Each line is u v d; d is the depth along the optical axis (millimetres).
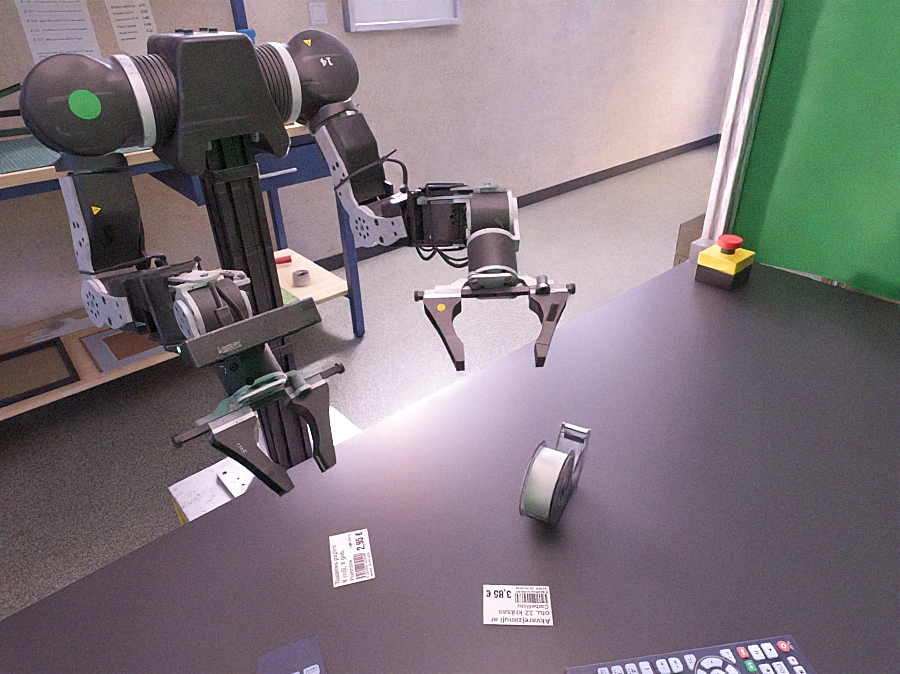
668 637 479
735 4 4762
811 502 599
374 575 536
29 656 478
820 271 1050
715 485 622
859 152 941
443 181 3411
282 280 2505
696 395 758
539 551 555
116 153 672
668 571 532
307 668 442
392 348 2424
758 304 967
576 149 4105
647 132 4606
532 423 718
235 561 553
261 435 1051
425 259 799
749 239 1113
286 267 2623
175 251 2553
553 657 467
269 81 751
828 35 909
